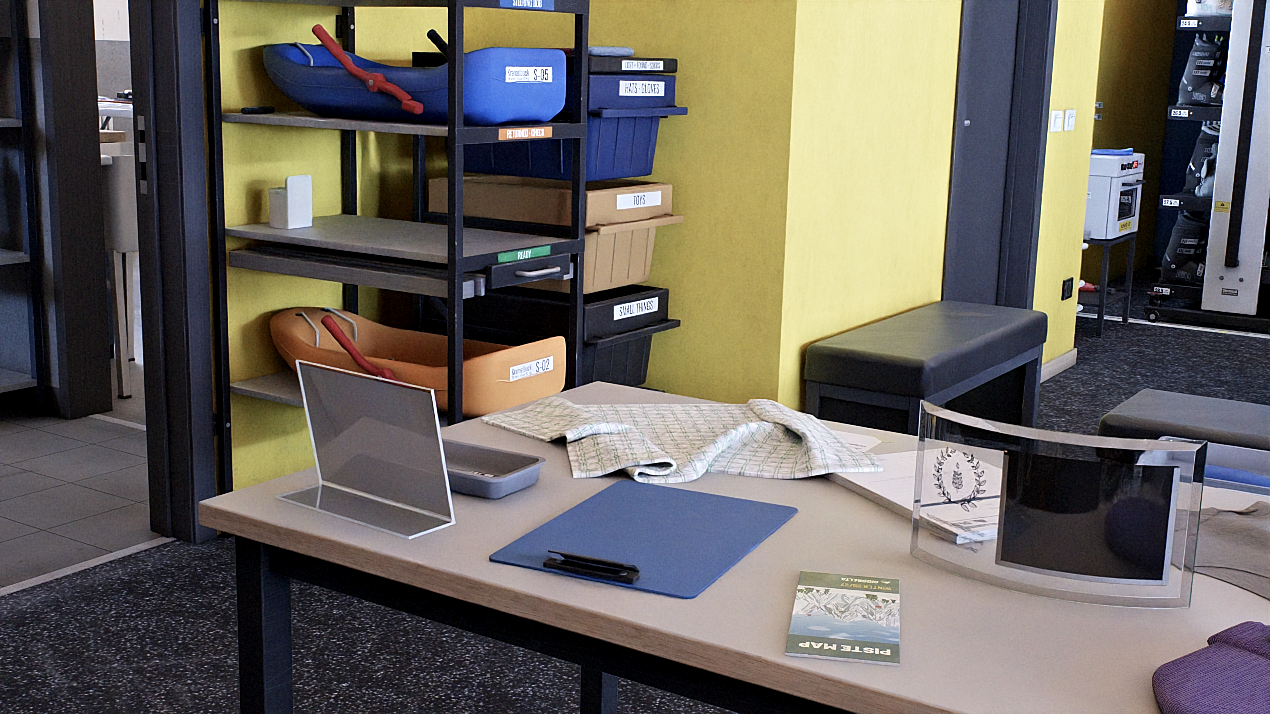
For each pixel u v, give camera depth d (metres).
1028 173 5.432
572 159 3.515
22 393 4.984
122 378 5.136
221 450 3.684
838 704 1.217
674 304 3.993
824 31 3.803
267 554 1.639
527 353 3.391
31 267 4.775
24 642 3.053
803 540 1.558
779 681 1.245
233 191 3.645
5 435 4.637
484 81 3.155
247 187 3.682
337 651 3.049
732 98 3.795
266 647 1.657
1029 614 1.365
